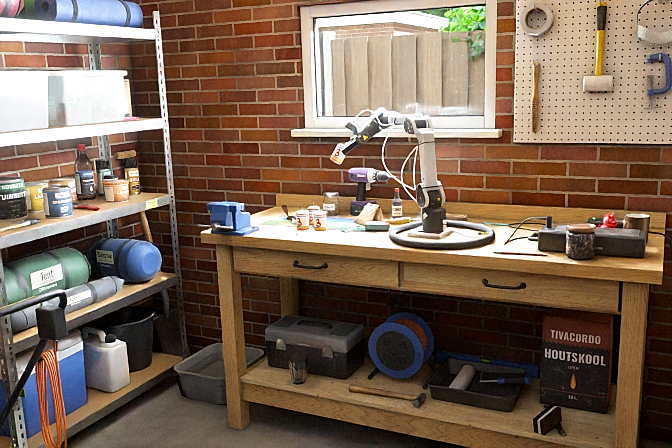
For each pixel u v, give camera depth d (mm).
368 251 2427
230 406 2917
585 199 2660
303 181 3203
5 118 2492
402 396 2624
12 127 2524
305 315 3351
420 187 2526
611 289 2131
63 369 2807
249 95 3238
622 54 2479
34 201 2851
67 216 2728
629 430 2188
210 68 3305
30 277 2739
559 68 2584
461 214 2815
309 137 3142
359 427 2909
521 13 2550
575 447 2302
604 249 2186
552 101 2619
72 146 3201
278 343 2919
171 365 3324
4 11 2507
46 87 2643
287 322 3000
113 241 3200
